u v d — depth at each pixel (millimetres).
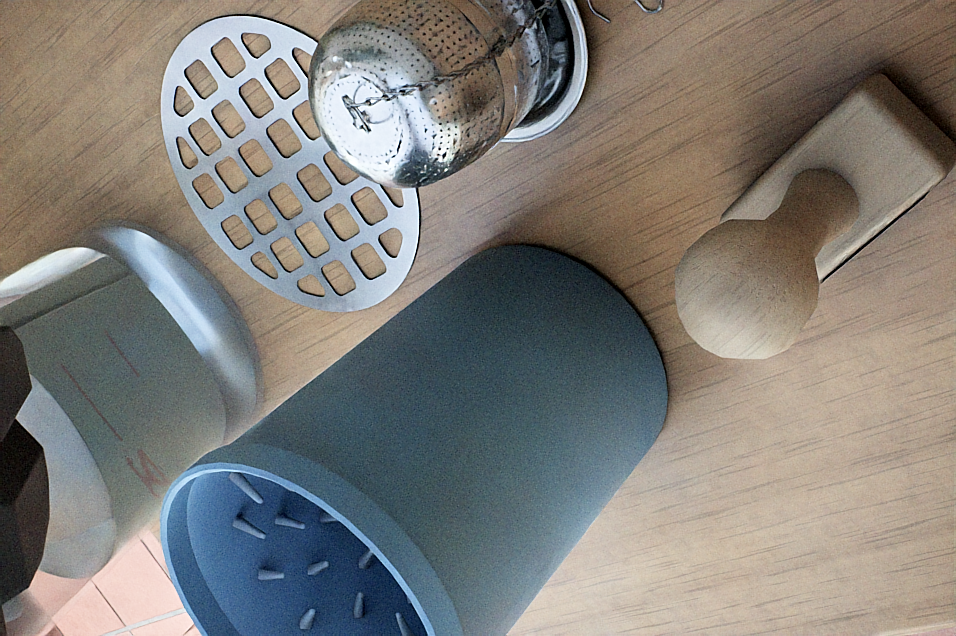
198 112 523
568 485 420
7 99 582
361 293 523
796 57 387
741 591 494
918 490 434
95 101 553
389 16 388
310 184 511
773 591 486
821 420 441
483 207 473
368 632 450
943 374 410
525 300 441
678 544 499
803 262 344
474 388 411
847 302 415
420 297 461
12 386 96
